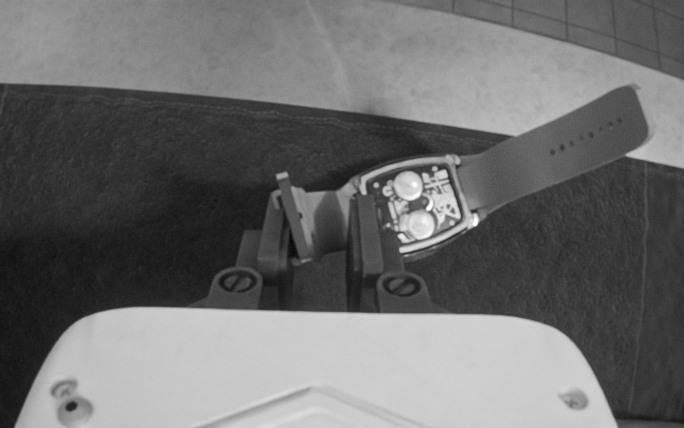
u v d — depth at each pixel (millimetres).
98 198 212
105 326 89
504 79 239
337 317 95
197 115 220
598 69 245
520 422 74
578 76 243
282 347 87
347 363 84
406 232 205
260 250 135
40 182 210
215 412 74
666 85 249
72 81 221
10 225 207
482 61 239
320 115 225
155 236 213
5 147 210
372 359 85
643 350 226
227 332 89
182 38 228
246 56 229
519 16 1233
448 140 228
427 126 228
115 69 223
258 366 83
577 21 1250
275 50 231
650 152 242
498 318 96
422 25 238
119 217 212
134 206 213
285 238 143
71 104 216
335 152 223
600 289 227
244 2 232
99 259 209
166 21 228
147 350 84
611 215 232
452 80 236
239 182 218
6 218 207
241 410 75
